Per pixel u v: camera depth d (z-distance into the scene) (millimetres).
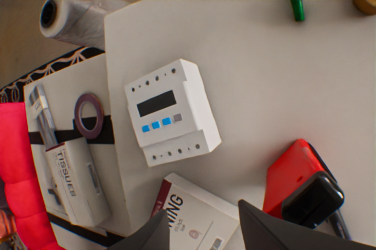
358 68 161
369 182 167
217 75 221
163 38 240
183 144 197
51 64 1550
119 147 289
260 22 195
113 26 269
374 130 161
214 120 226
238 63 210
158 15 239
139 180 282
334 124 178
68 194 494
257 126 211
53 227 718
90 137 517
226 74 217
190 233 231
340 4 159
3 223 1011
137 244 57
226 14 207
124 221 519
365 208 170
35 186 996
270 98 202
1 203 881
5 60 2018
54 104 583
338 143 178
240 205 87
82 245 640
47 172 658
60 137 587
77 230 632
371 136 163
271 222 60
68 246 692
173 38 235
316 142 188
